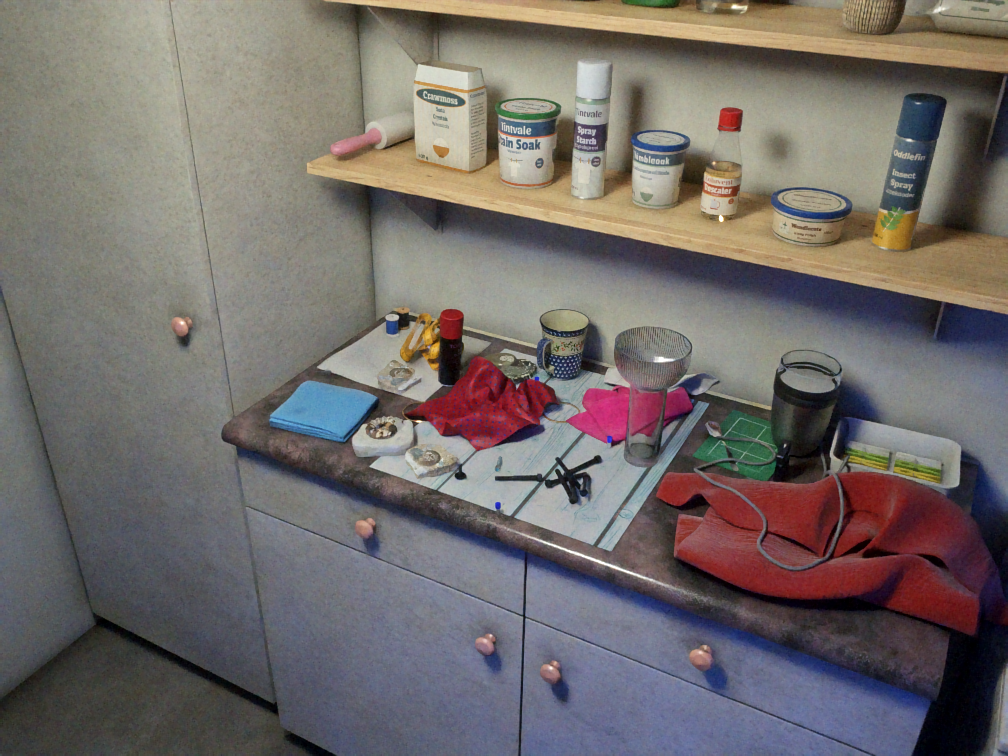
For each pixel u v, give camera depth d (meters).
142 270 1.675
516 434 1.643
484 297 1.940
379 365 1.849
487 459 1.577
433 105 1.617
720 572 1.290
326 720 1.978
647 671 1.447
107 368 1.865
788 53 1.446
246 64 1.560
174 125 1.476
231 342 1.700
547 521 1.436
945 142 1.395
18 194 1.753
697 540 1.351
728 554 1.320
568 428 1.662
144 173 1.559
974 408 1.551
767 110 1.499
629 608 1.406
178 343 1.719
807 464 1.578
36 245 1.797
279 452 1.607
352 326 2.034
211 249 1.596
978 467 1.592
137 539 2.108
